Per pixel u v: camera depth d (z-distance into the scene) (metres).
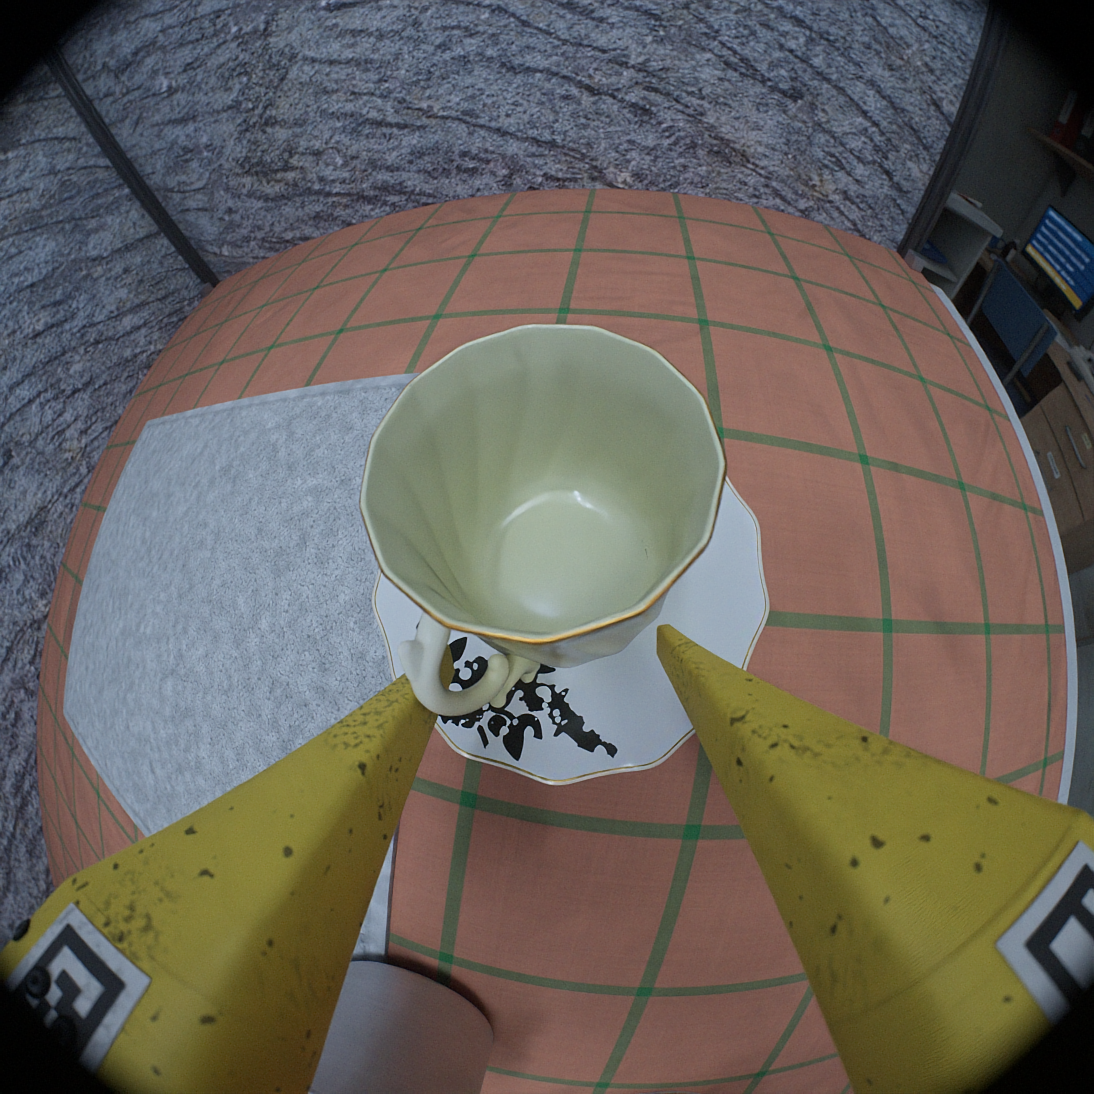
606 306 0.207
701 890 0.099
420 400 0.076
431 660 0.063
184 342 0.324
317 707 0.138
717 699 0.055
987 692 0.099
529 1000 0.084
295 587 0.159
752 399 0.172
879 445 0.154
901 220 0.196
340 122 0.203
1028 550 0.116
